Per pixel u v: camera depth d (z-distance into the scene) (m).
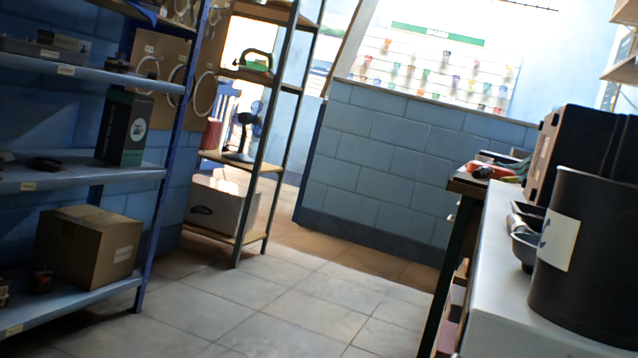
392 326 2.655
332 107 4.146
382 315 2.767
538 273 0.345
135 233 2.037
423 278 3.630
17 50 1.332
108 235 1.878
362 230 4.108
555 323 0.327
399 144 4.019
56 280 1.889
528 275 0.439
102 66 1.970
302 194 4.267
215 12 2.689
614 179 0.331
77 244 1.866
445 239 3.955
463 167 2.106
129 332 1.966
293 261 3.288
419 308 3.015
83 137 2.084
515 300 0.357
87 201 2.166
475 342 0.319
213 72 2.786
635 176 0.853
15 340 1.739
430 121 3.955
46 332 1.829
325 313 2.606
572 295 0.320
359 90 4.085
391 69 5.630
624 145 0.329
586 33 5.152
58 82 1.898
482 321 0.317
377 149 4.065
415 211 4.007
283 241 3.669
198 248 3.080
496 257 0.478
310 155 4.239
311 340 2.277
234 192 3.007
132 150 1.944
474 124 3.875
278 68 2.798
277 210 4.562
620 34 4.841
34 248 1.908
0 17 1.625
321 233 4.154
